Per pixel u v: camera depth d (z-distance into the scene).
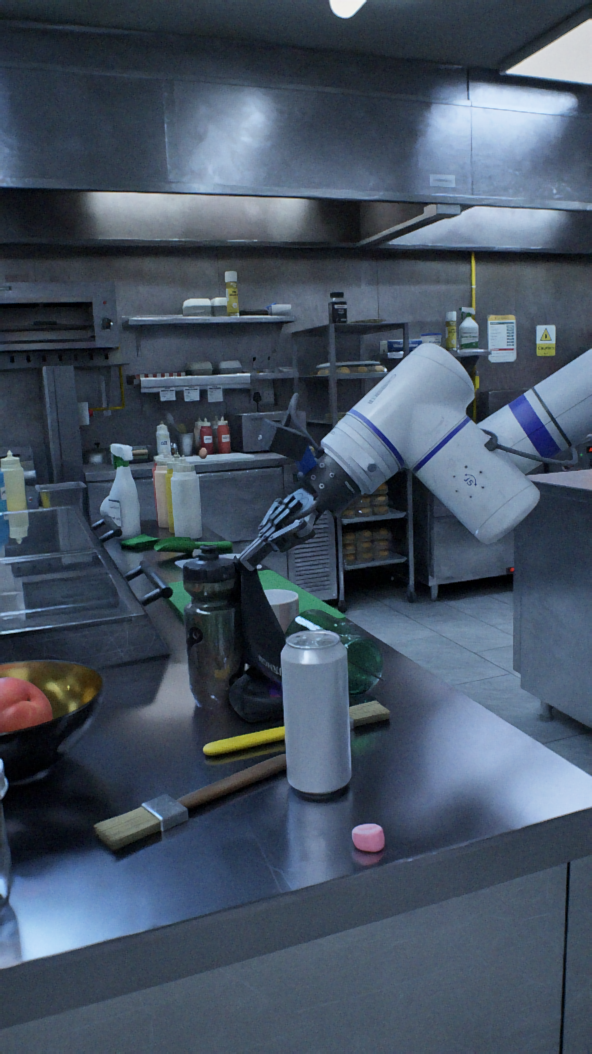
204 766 0.855
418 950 0.698
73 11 2.786
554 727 2.827
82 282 3.797
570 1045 0.794
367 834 0.686
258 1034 0.653
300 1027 0.667
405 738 0.900
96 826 0.721
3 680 0.797
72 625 1.152
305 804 0.768
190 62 3.075
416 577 4.555
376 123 3.361
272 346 4.588
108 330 3.873
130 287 4.280
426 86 3.434
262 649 1.002
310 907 0.643
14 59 2.857
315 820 0.738
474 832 0.706
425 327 4.939
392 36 3.131
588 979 0.787
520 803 0.750
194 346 4.453
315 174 3.304
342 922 0.657
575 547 2.543
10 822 0.755
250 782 0.805
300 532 0.958
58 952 0.574
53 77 2.895
